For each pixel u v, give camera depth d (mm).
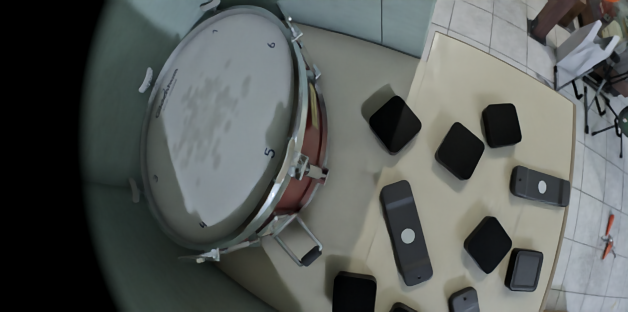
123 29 183
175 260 212
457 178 290
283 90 197
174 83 206
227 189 178
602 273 896
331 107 314
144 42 235
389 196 273
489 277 259
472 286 257
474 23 1280
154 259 179
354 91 319
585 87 1163
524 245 266
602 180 1037
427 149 299
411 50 324
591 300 862
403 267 257
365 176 293
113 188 213
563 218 271
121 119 224
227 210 173
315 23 344
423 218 280
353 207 285
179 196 176
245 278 262
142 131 184
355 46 336
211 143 187
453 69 325
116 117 212
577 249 955
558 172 287
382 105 314
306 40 341
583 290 888
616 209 986
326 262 270
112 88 193
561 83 1189
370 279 250
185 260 138
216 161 183
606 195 1012
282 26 202
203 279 221
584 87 1174
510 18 1297
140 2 197
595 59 978
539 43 1256
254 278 263
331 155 300
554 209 275
